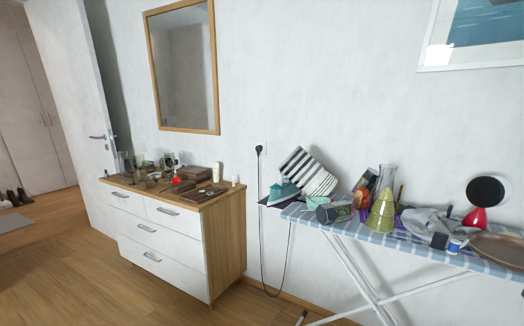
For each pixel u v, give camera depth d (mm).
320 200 1066
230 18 1324
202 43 1456
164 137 1934
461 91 930
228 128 1574
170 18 1520
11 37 3171
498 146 925
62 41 1854
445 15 884
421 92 993
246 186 1636
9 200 3477
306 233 1517
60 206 3337
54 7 1763
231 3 1294
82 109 2025
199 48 1479
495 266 723
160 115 1859
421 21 926
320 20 1101
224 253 1608
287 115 1334
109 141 1942
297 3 1128
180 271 1633
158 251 1705
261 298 1798
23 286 1926
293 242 1592
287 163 1083
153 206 1552
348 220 981
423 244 830
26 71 3339
